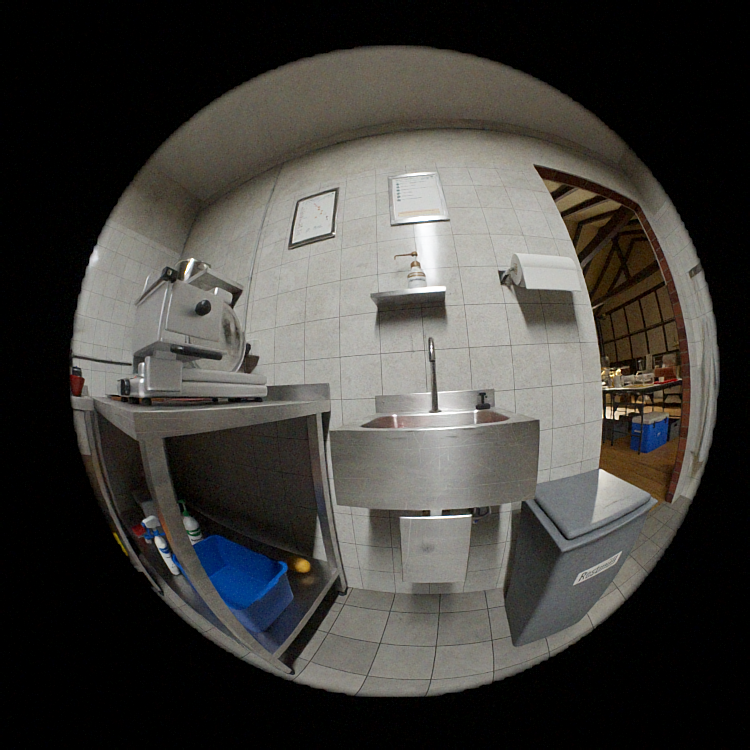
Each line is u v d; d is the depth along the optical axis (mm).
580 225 4789
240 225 1045
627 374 4744
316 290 901
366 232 885
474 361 782
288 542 854
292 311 914
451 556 378
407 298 775
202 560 463
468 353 787
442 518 390
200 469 977
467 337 791
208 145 655
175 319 299
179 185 861
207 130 491
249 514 900
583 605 250
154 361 301
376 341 843
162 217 842
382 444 431
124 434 699
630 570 303
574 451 689
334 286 888
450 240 824
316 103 680
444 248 825
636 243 4331
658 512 523
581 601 257
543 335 743
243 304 972
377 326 847
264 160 1078
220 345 640
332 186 945
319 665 256
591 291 7213
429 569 383
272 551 779
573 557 292
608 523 293
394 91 656
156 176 523
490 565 702
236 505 917
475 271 800
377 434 434
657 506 585
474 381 778
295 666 208
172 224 978
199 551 474
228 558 580
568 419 705
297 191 986
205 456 970
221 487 940
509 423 395
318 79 454
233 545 580
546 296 748
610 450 1944
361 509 810
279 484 876
